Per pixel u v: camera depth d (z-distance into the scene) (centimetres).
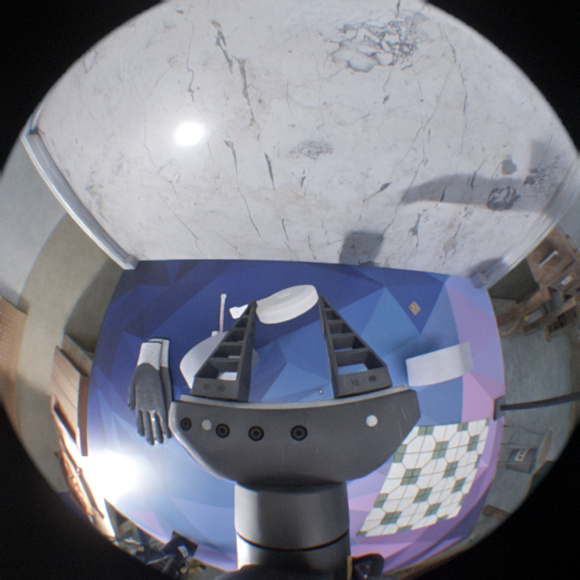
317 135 18.1
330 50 7.3
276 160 22.0
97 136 10.8
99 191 21.9
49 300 32.5
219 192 27.4
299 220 32.5
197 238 38.8
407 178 21.0
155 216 31.8
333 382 10.0
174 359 33.2
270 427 7.0
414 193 22.9
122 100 7.9
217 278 42.9
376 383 8.6
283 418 7.4
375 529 10.7
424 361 22.2
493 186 15.0
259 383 31.0
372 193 25.0
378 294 38.5
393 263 40.1
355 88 11.4
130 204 27.6
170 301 40.5
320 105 14.2
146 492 13.7
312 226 33.5
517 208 15.0
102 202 25.0
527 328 73.3
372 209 27.8
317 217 31.4
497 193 15.5
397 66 7.1
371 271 41.6
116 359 32.2
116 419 23.6
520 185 11.0
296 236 36.4
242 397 9.5
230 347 12.1
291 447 6.2
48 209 24.1
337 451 5.8
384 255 38.1
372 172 21.7
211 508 15.5
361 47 6.1
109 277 78.3
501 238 23.1
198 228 35.7
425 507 11.0
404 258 37.8
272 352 33.9
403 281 39.8
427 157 16.8
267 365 32.6
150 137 15.8
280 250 41.0
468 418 21.1
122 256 44.4
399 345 32.6
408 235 31.4
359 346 11.5
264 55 8.2
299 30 5.0
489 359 26.7
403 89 9.6
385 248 36.0
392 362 31.1
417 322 34.5
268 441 6.5
